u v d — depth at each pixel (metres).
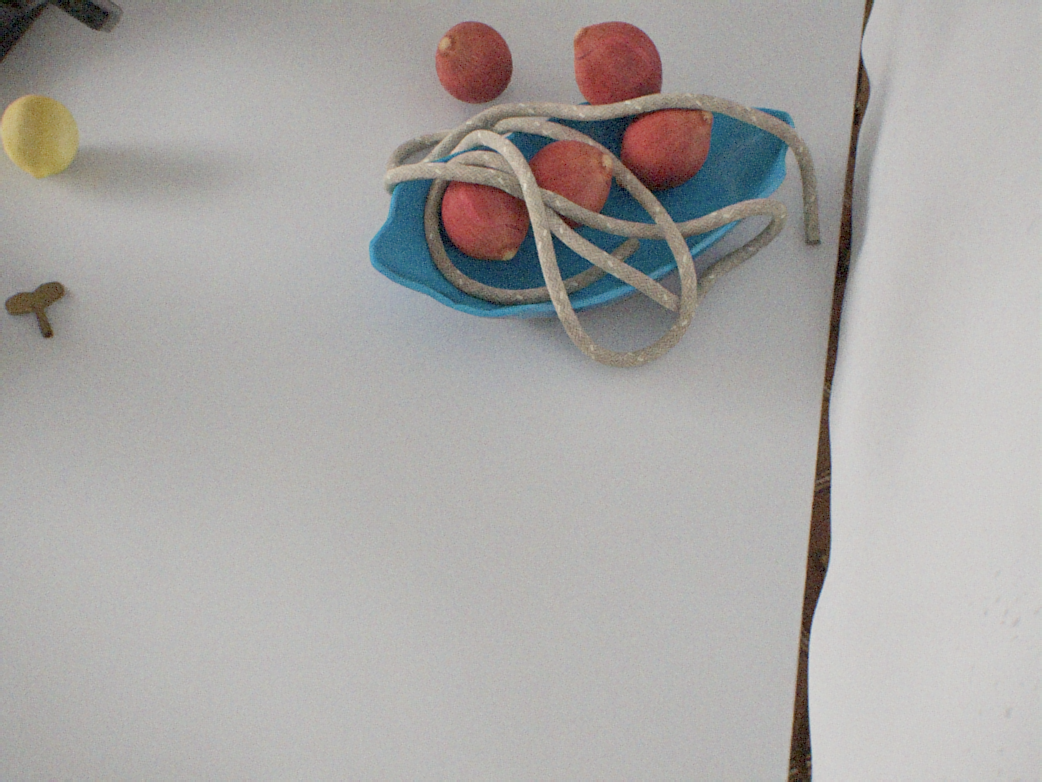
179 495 0.717
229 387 0.768
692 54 0.981
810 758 1.378
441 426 0.747
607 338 0.792
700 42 0.991
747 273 0.828
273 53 0.986
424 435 0.743
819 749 0.599
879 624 0.507
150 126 0.929
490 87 0.904
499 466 0.728
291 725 0.627
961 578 0.406
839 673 0.570
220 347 0.789
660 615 0.664
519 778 0.608
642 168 0.813
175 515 0.708
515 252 0.769
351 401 0.760
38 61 0.979
